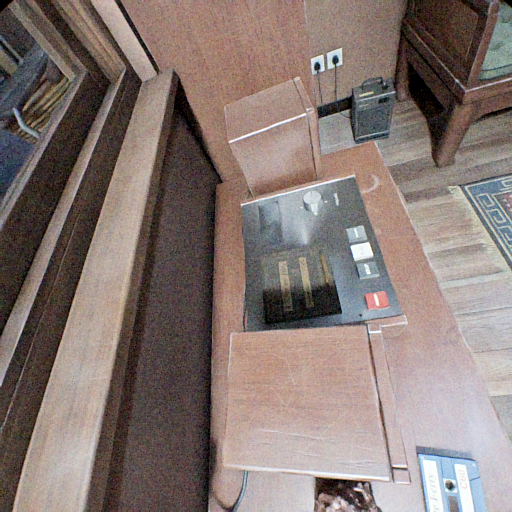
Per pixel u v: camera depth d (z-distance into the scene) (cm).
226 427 23.7
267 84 55.8
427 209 131.9
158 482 31.2
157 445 32.3
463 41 102.1
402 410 36.9
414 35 133.3
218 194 69.3
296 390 23.5
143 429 30.6
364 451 20.1
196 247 54.3
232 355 26.7
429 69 128.8
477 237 118.5
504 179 126.8
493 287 107.3
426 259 45.7
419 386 37.6
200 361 46.5
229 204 66.3
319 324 38.2
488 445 32.7
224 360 47.9
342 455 20.4
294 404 23.0
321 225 46.0
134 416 29.7
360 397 21.8
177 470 34.9
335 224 45.3
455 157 141.3
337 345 24.2
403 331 41.5
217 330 51.1
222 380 46.3
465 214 125.0
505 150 134.5
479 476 30.9
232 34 48.0
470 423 34.1
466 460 31.8
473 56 97.7
